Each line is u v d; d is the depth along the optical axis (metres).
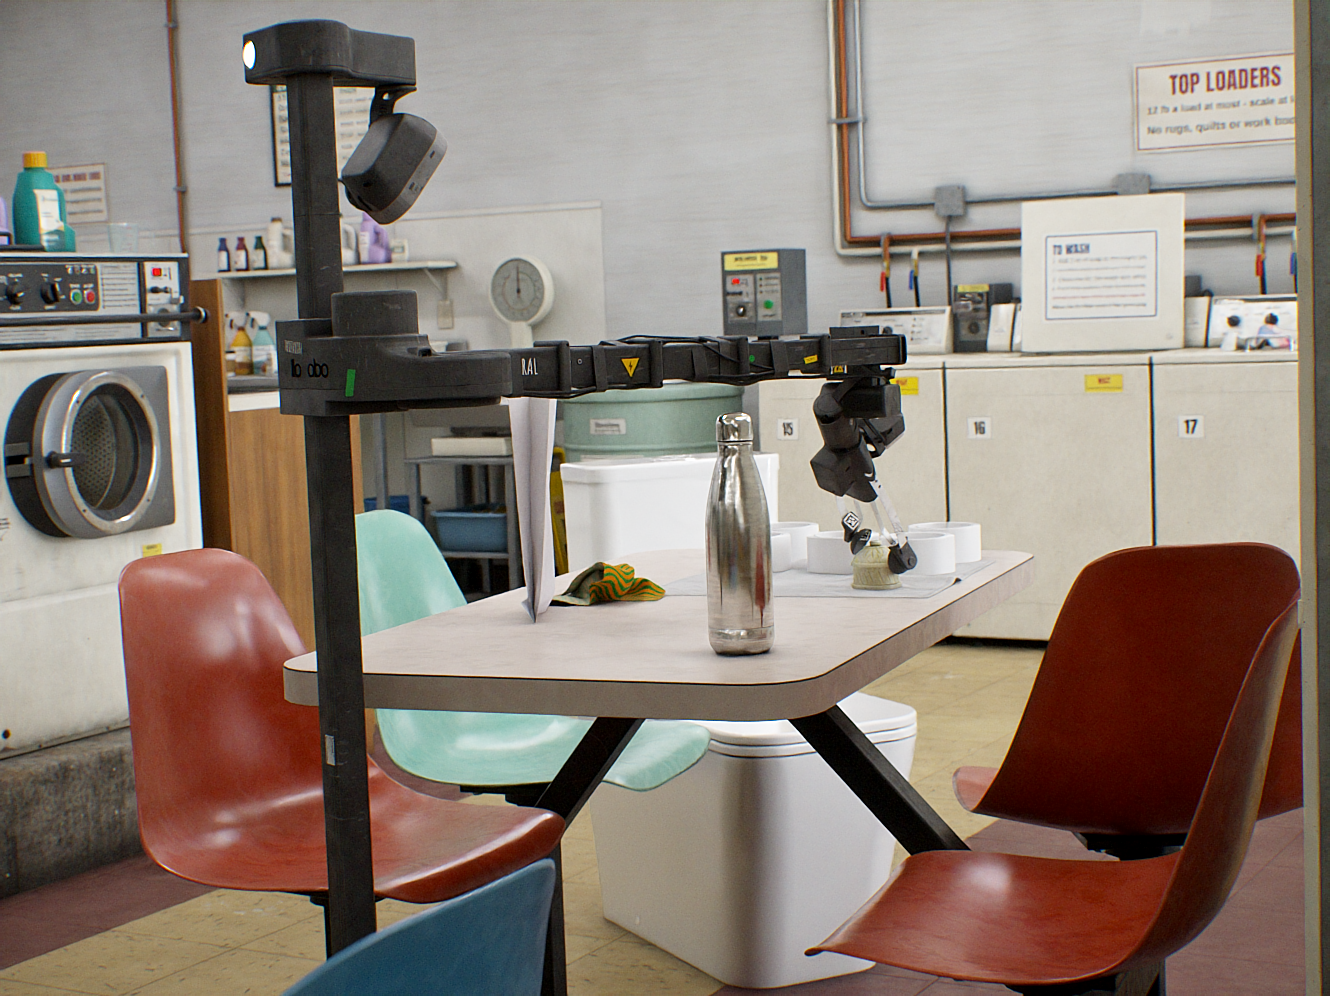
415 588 3.404
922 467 6.952
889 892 2.418
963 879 2.462
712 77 8.176
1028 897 2.425
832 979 3.599
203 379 5.126
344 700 2.234
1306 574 1.803
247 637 2.924
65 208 5.043
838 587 2.844
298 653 2.971
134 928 4.067
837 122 7.891
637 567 3.157
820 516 7.148
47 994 3.683
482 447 8.250
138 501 4.761
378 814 2.927
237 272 9.147
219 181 9.407
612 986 3.607
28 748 4.549
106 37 9.649
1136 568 2.545
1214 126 7.259
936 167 7.767
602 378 2.336
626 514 3.830
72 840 4.478
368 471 9.156
